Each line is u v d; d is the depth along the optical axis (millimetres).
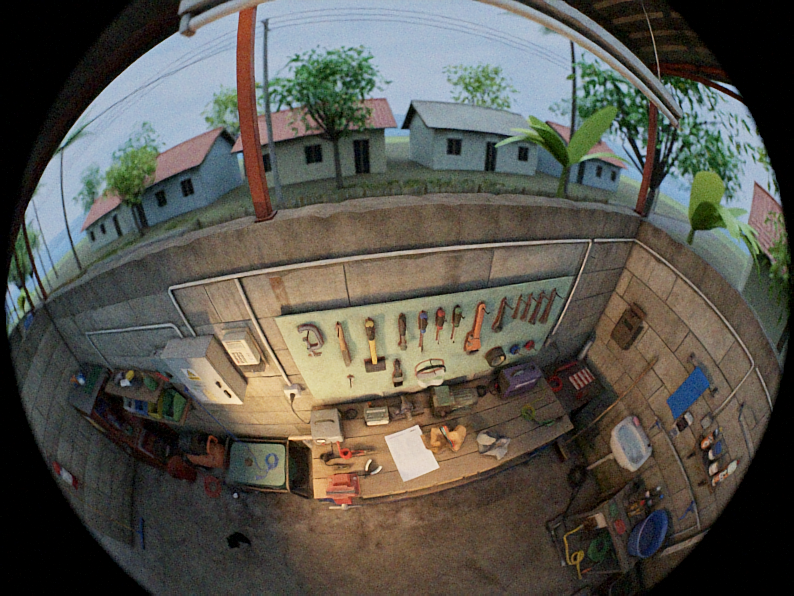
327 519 1327
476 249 958
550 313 1268
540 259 1058
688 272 713
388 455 1162
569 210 921
